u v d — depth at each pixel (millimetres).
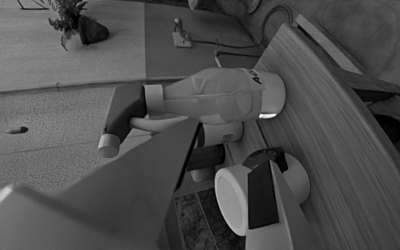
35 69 568
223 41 1153
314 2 722
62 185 412
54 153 447
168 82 762
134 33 897
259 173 72
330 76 119
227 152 359
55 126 489
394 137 391
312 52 131
